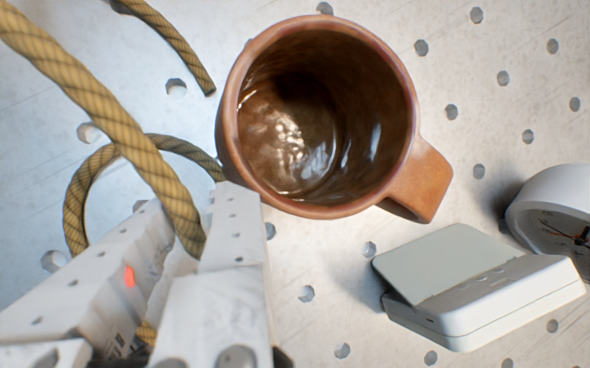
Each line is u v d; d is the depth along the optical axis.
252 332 0.050
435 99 0.235
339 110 0.195
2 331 0.065
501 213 0.257
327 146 0.209
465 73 0.241
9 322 0.067
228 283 0.059
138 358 0.056
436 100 0.236
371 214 0.228
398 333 0.239
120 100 0.184
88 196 0.182
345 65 0.152
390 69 0.130
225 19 0.195
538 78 0.258
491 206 0.254
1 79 0.170
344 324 0.227
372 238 0.229
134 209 0.193
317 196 0.173
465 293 0.171
